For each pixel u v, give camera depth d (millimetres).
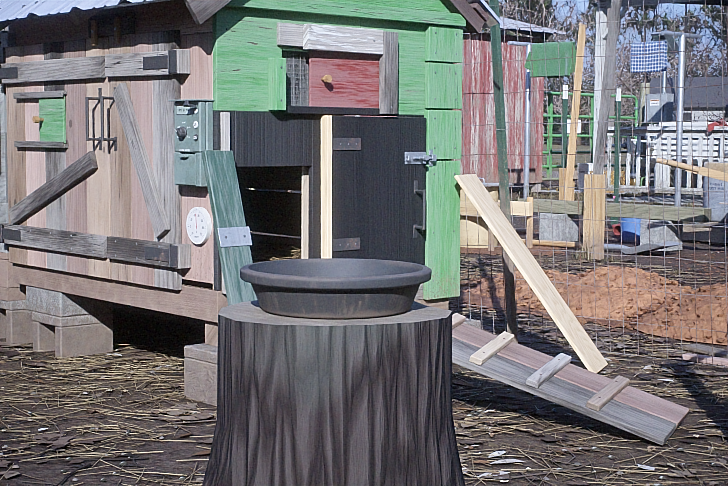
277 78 3454
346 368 1924
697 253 7962
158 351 4223
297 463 1931
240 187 4793
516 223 10608
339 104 3643
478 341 3299
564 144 9432
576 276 5471
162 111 3528
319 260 2227
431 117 3884
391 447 1955
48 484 2615
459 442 2998
